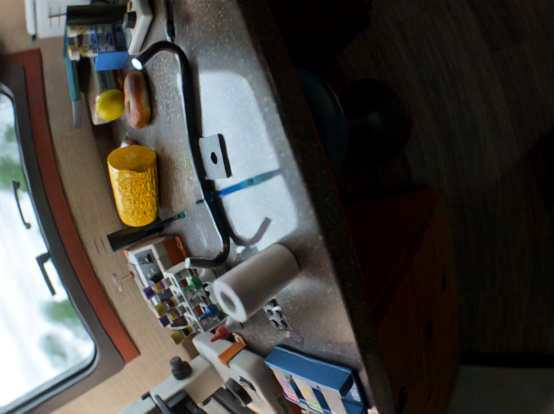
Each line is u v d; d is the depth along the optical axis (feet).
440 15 2.195
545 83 1.720
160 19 0.858
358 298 0.762
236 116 0.745
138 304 1.903
